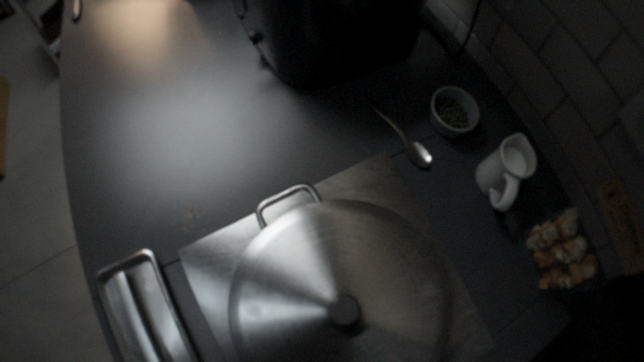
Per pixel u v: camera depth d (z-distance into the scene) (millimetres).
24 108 1634
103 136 502
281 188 467
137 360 378
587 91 349
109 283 416
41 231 1347
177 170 478
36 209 1389
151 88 533
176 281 421
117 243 439
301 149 487
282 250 372
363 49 480
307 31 409
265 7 409
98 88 540
